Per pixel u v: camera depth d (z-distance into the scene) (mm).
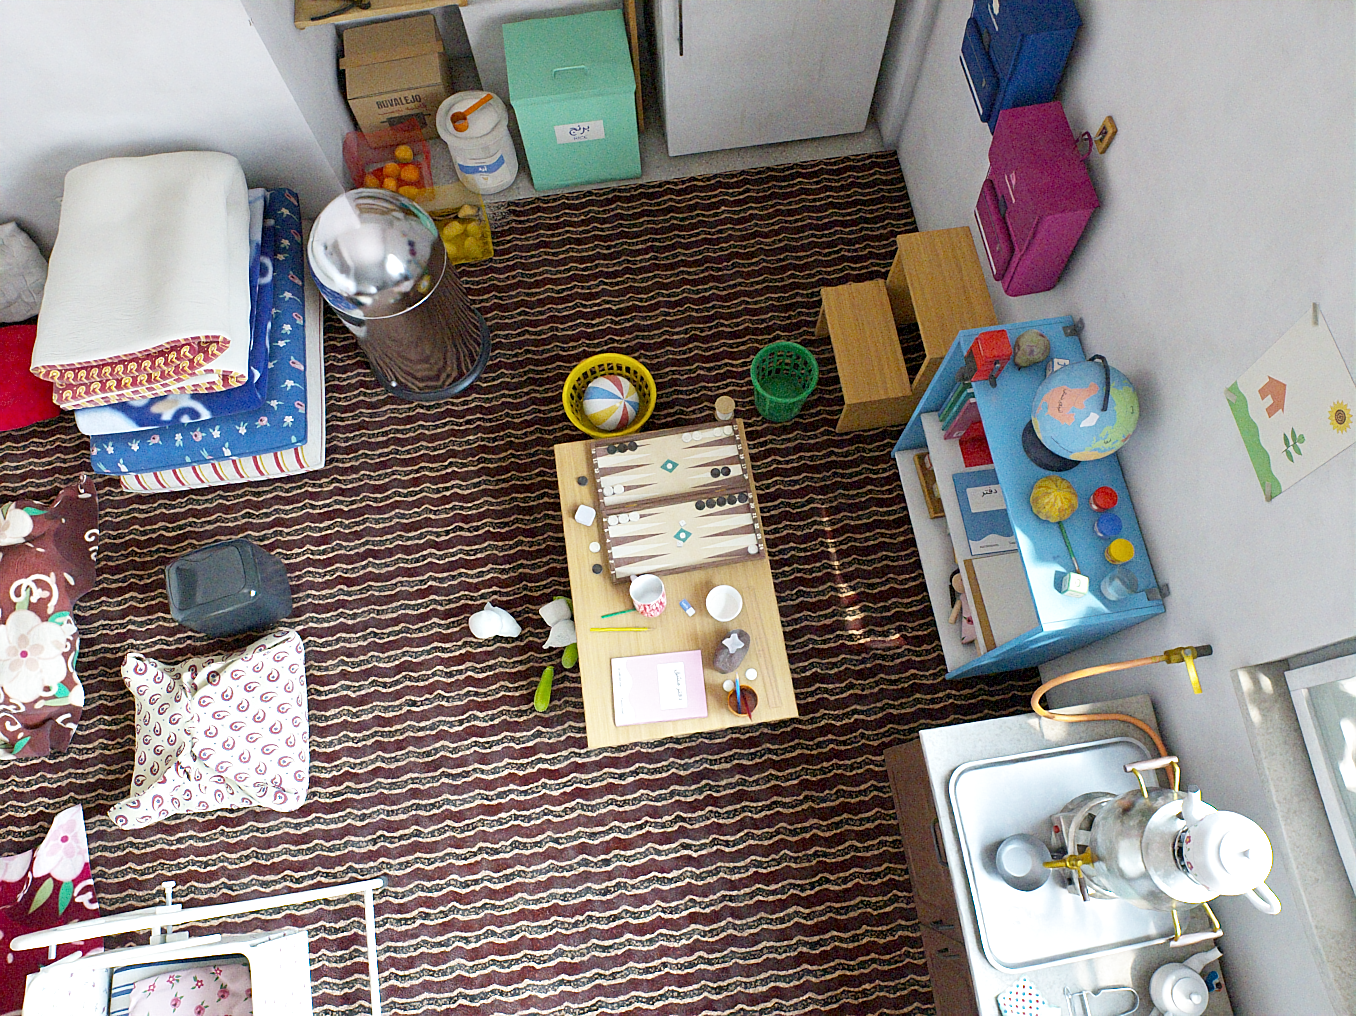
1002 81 1902
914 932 2355
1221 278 1512
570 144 2891
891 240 3000
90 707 2565
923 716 2524
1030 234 1856
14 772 2509
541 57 2722
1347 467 1284
